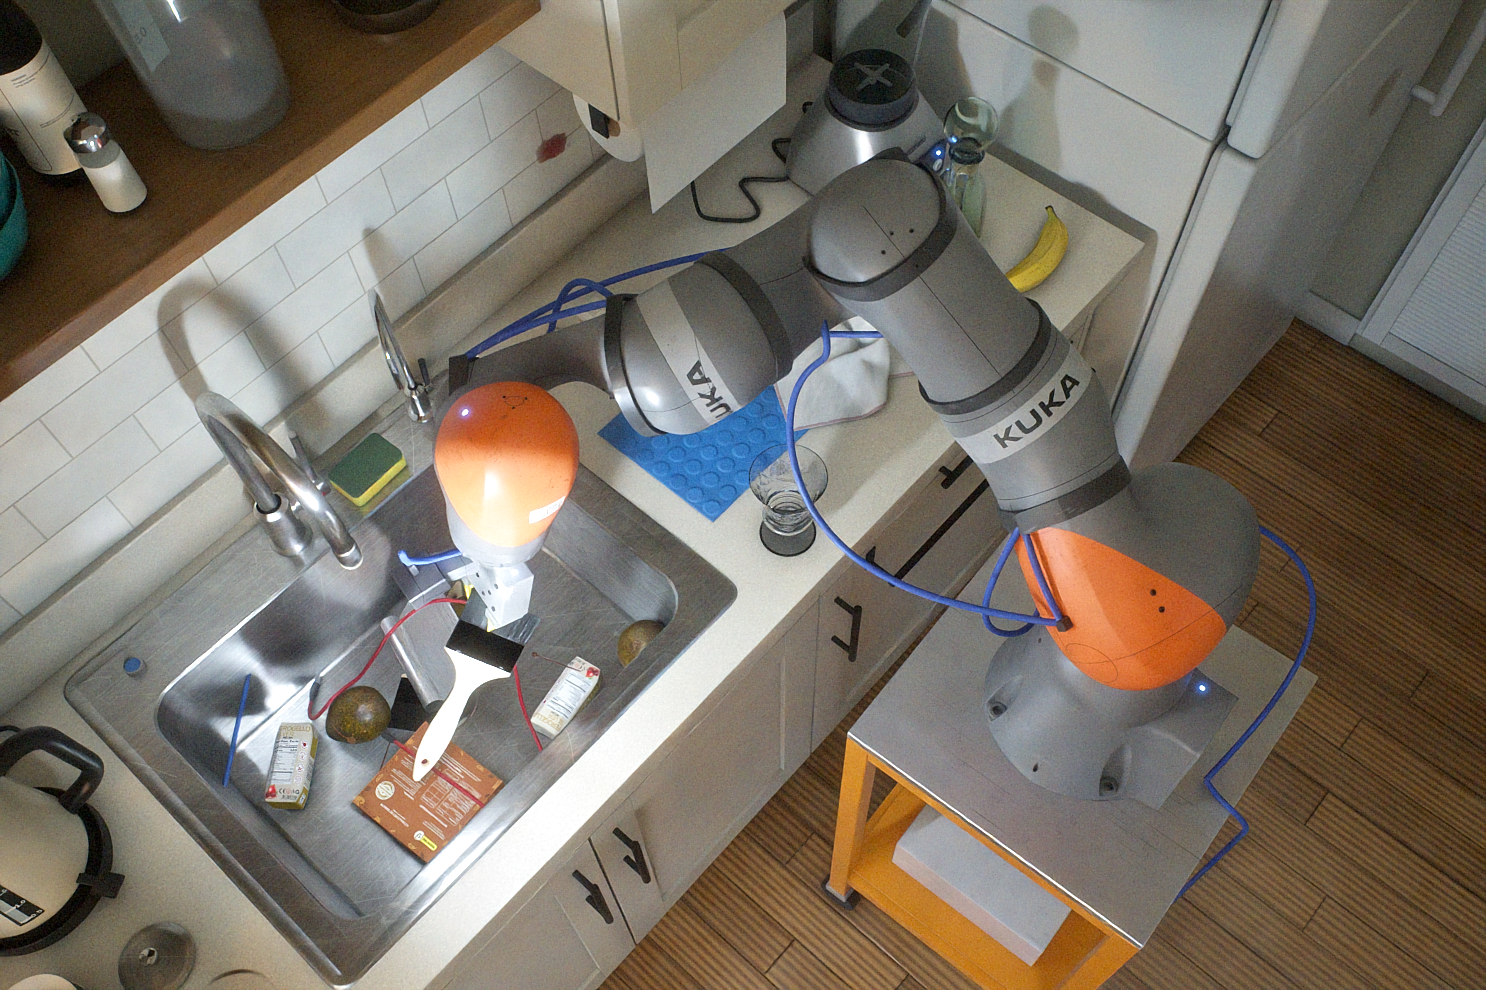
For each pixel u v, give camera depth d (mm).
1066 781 1519
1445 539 2592
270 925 1405
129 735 1515
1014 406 1160
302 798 1650
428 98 1487
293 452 1652
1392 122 2241
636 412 1174
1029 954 1973
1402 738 2397
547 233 1785
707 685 1520
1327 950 2222
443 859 1430
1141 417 2146
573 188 1774
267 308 1490
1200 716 1422
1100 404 1186
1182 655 1206
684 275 1168
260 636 1620
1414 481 2659
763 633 1550
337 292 1561
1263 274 2158
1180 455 2711
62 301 1045
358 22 1175
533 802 1458
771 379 1197
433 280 1682
